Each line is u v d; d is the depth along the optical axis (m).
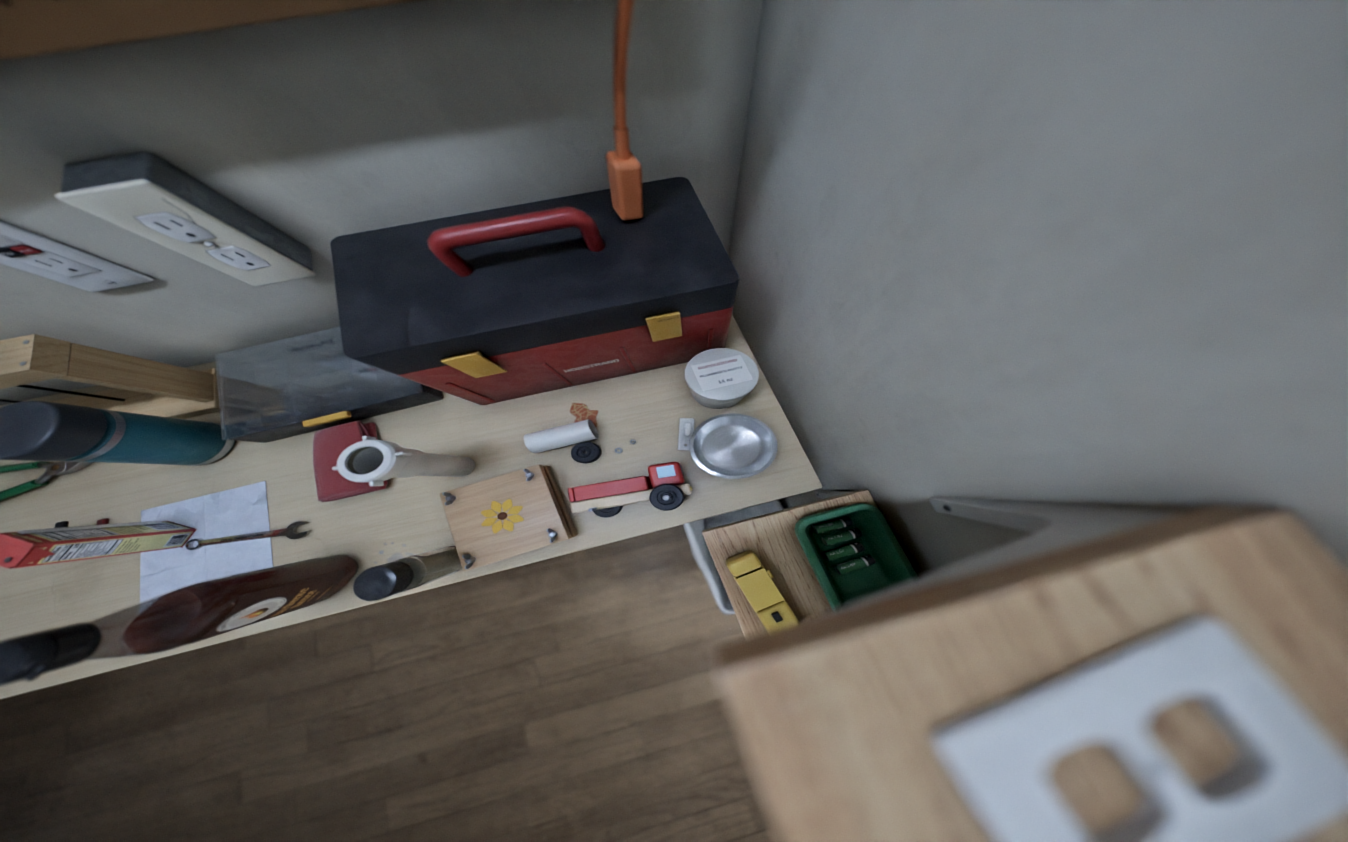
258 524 0.421
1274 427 0.117
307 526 0.421
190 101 0.238
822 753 0.100
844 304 0.314
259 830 1.025
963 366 0.222
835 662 0.106
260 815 1.035
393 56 0.240
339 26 0.221
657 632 1.173
